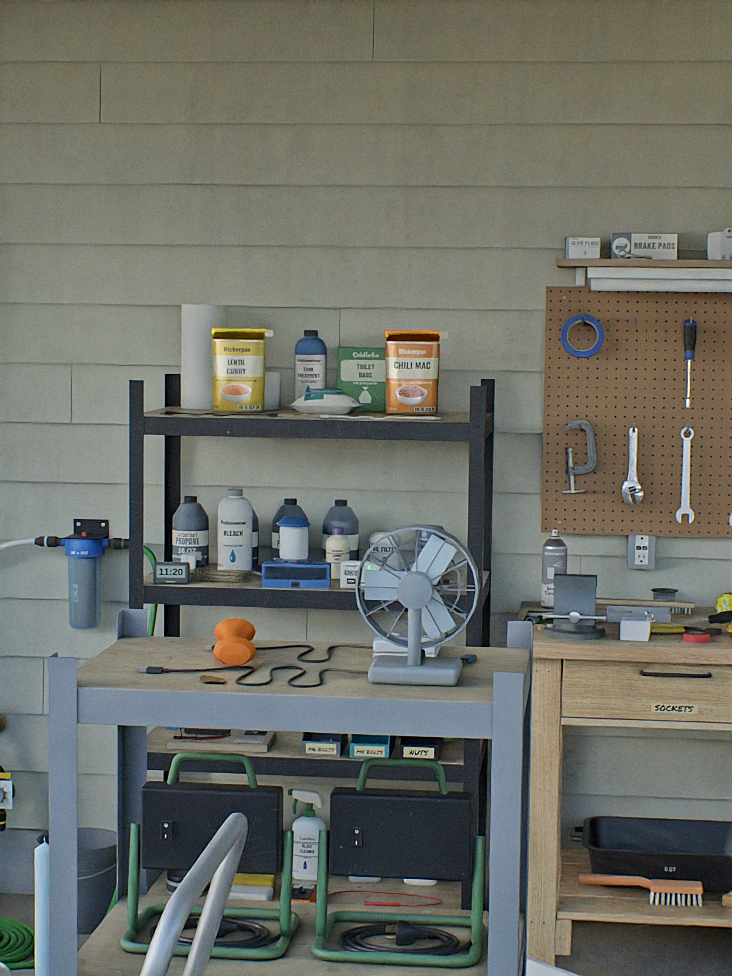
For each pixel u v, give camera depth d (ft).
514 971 8.409
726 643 15.579
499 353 17.572
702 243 17.273
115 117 17.765
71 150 17.857
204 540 17.601
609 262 16.500
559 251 17.454
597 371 17.300
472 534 16.153
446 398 17.673
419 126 17.494
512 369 17.562
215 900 7.535
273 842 9.157
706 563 17.557
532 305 17.491
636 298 17.203
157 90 17.716
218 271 17.805
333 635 17.991
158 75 17.712
